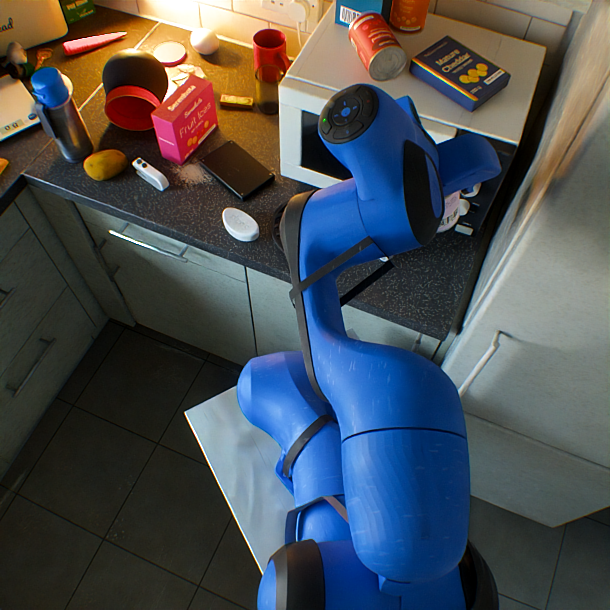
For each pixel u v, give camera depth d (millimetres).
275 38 1424
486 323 977
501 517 1818
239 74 1462
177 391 1995
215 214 1242
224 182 1264
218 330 1706
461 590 482
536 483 1497
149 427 1930
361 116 569
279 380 749
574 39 1075
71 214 1407
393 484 444
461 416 491
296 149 1193
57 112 1170
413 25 1126
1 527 1755
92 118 1372
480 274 1183
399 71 1071
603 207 676
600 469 1274
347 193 607
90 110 1386
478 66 1059
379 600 469
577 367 976
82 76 1445
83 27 1545
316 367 551
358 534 455
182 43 1517
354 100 580
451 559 437
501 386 1139
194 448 1899
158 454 1886
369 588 473
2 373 1544
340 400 511
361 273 1178
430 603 474
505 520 1813
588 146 617
